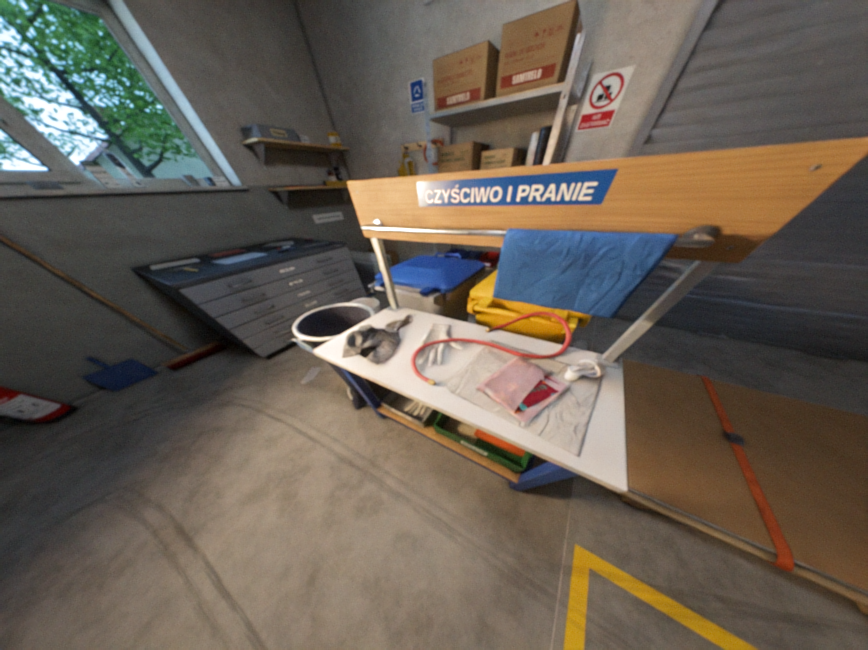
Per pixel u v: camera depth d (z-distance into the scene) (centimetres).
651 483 85.5
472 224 51.5
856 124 98.2
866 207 110.7
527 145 157.2
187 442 122.0
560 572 75.2
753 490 81.9
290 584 75.7
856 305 135.1
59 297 131.4
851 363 148.3
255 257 155.9
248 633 67.6
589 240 36.4
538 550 79.9
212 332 200.0
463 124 162.2
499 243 51.7
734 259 35.3
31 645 67.6
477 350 70.0
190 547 85.0
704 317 176.6
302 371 166.6
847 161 25.3
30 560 83.9
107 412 142.2
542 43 106.4
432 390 57.1
